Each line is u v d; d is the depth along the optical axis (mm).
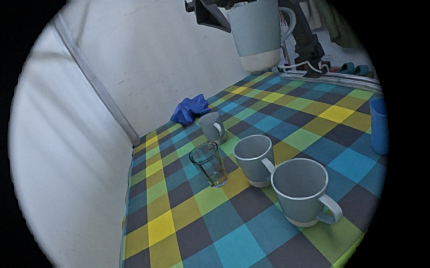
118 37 791
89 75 777
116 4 727
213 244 302
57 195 296
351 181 270
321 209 222
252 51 238
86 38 743
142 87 916
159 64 897
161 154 704
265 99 689
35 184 258
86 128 557
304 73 687
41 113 355
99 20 734
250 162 308
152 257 331
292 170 269
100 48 781
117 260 351
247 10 207
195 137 692
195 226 352
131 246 377
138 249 362
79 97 606
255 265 242
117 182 563
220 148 547
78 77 684
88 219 342
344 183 275
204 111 804
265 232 278
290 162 263
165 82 943
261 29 216
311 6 1221
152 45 849
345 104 437
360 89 454
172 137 800
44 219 237
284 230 266
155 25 815
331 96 499
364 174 265
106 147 636
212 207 373
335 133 376
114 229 404
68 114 478
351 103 428
